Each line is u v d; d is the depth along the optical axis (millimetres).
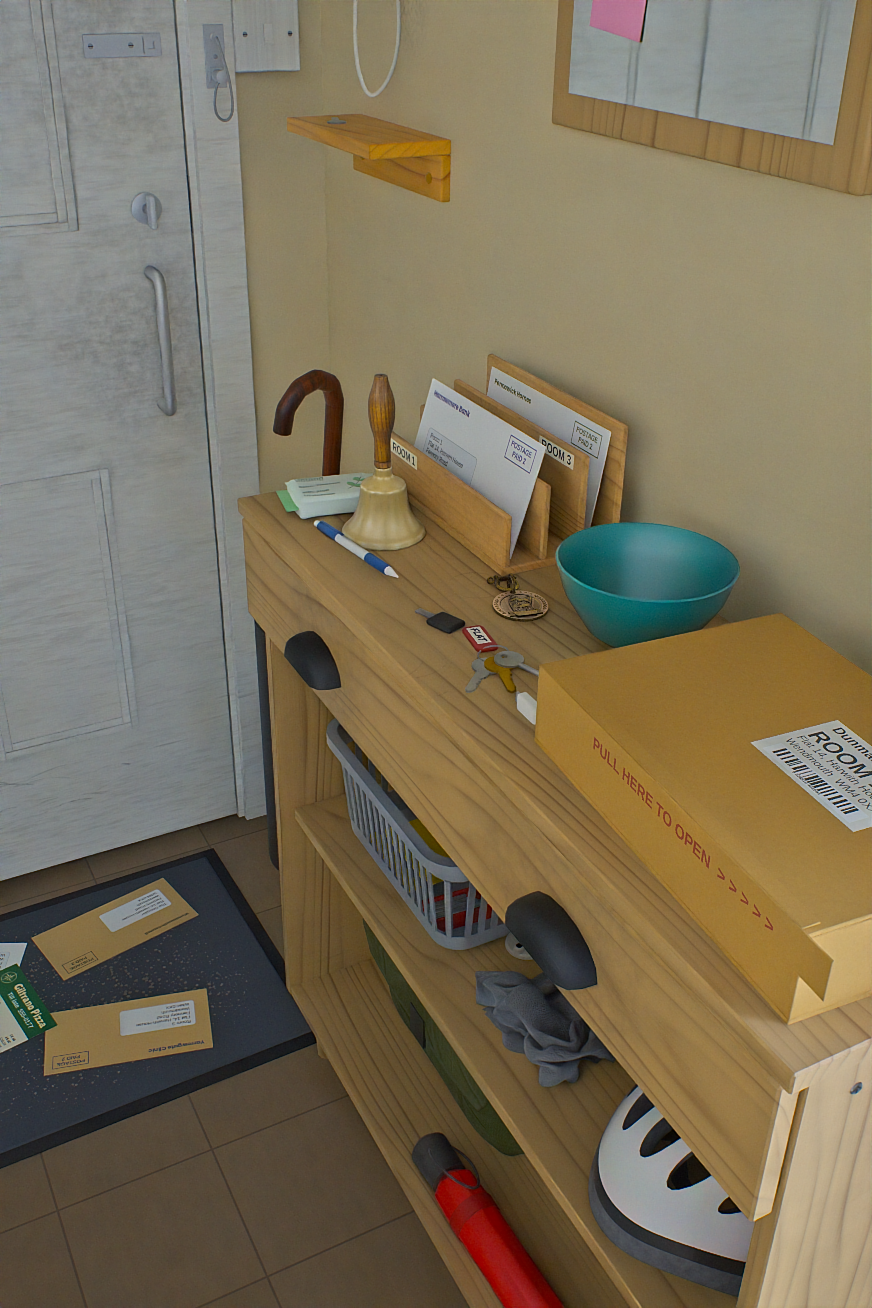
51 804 1958
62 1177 1522
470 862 977
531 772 891
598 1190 995
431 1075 1518
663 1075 782
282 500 1272
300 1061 1683
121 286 1649
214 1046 1695
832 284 937
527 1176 1397
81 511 1764
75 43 1496
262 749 1952
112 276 1638
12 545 1740
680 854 760
